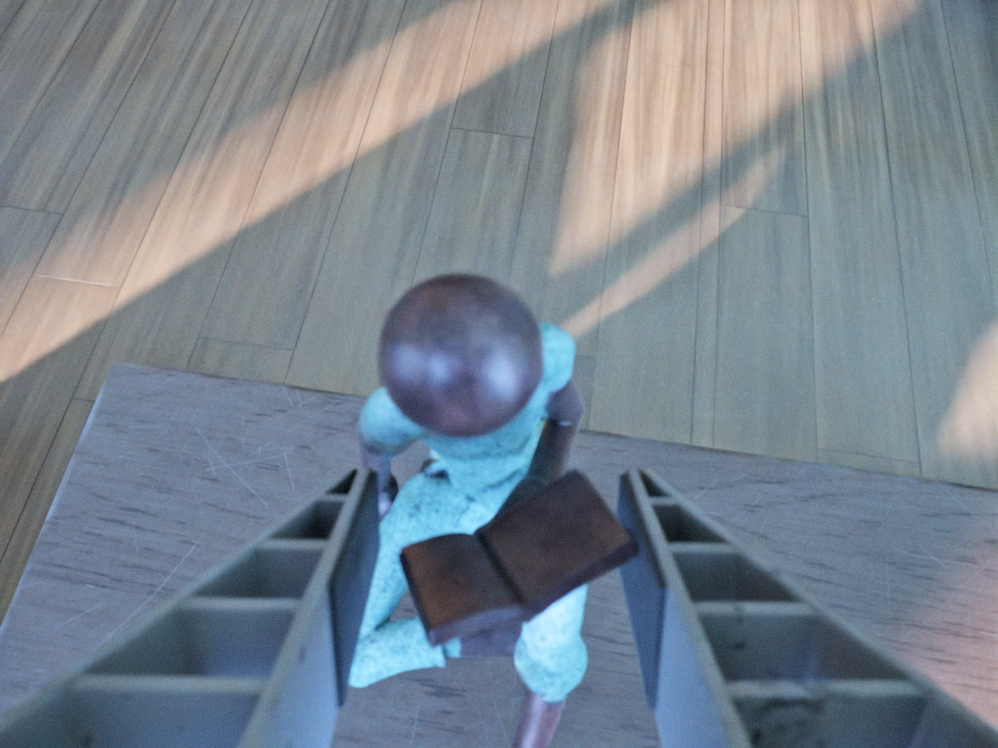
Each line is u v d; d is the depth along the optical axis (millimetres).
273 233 1250
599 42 1472
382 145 1340
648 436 1104
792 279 1233
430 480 168
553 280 1221
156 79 1401
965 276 1245
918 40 1501
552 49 1459
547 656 144
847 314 1206
